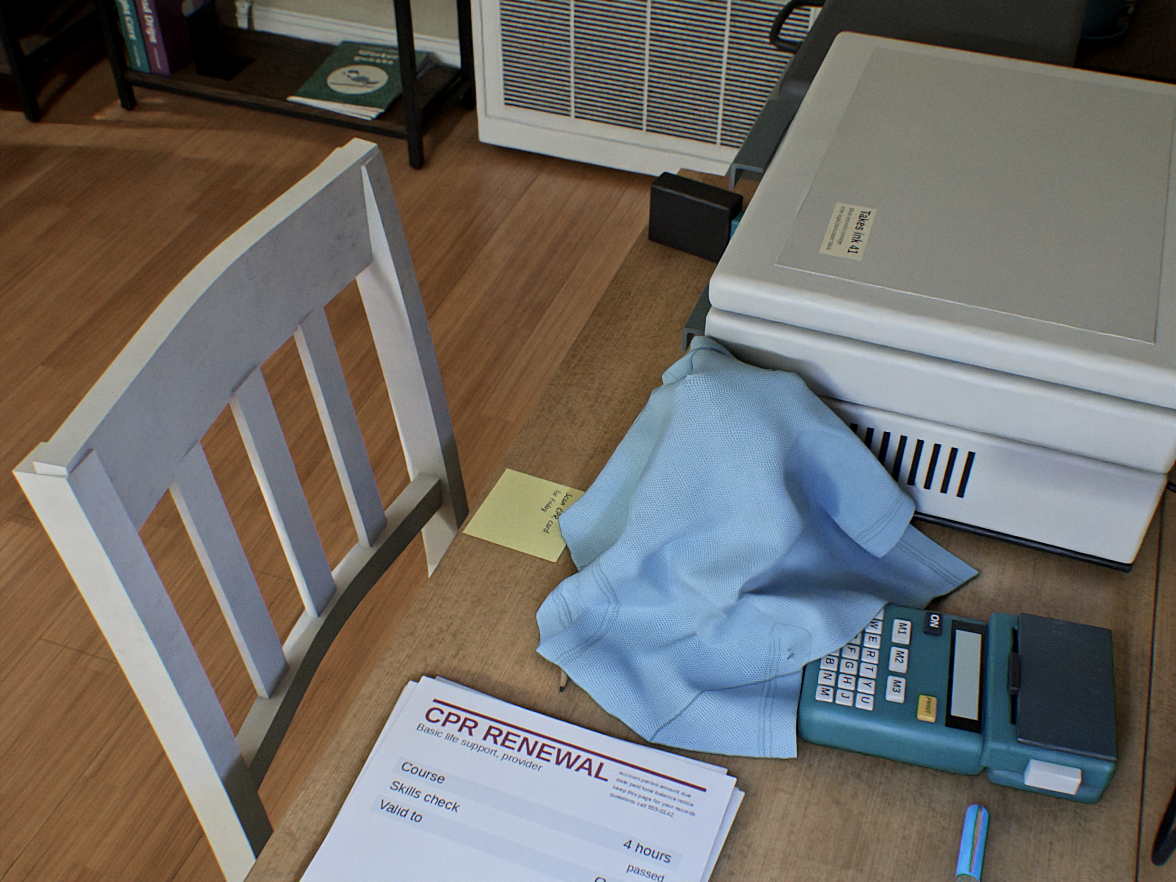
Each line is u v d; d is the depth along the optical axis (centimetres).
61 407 222.7
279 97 282.3
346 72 286.7
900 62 115.5
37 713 176.7
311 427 219.4
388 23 297.9
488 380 228.8
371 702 87.3
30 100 289.5
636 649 90.5
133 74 290.4
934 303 89.5
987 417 91.0
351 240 108.5
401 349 118.3
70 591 192.6
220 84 286.4
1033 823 81.0
